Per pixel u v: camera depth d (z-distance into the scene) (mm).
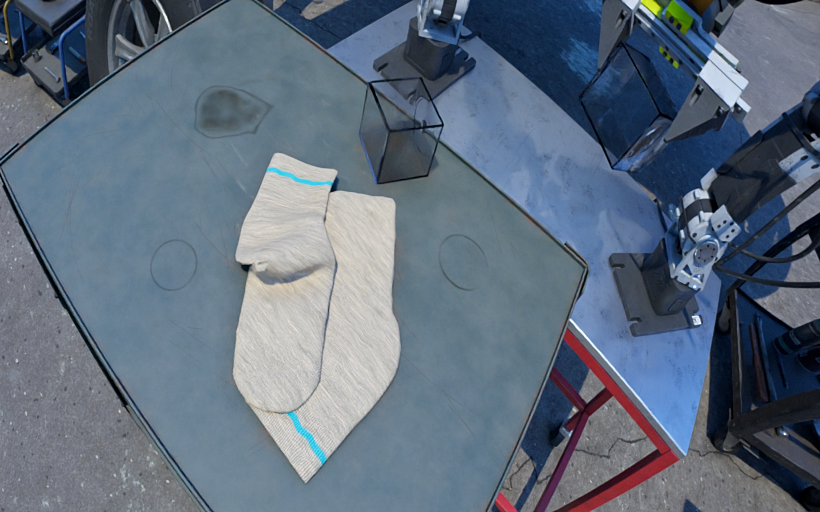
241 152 592
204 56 686
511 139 817
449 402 452
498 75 917
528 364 482
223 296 485
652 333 626
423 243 551
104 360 425
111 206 525
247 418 422
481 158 779
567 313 522
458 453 425
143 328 454
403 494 400
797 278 1803
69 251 486
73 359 1251
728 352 1510
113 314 456
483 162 775
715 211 524
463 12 752
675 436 538
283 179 562
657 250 638
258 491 388
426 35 810
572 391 1162
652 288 646
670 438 538
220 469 394
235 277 498
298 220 504
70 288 463
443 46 808
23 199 513
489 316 509
